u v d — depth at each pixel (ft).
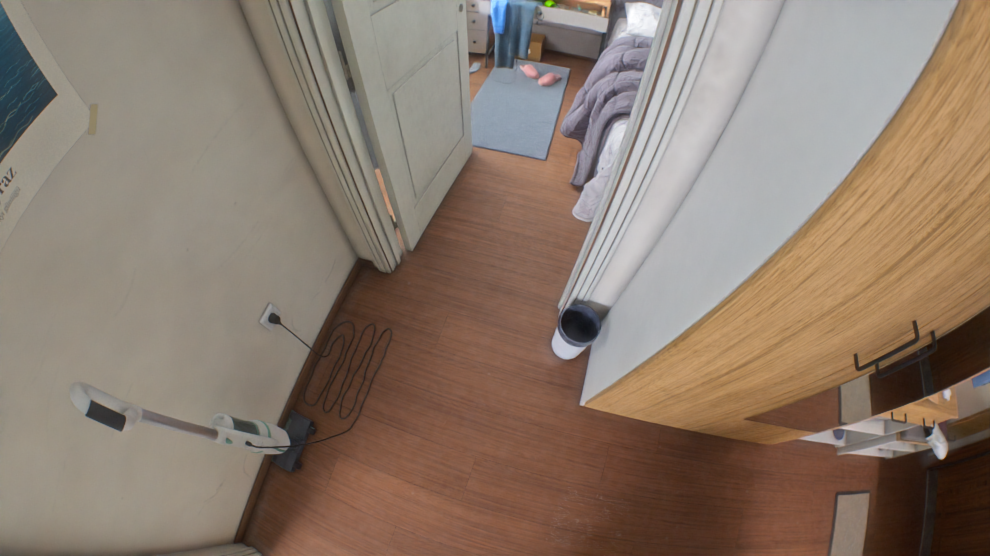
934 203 0.480
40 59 0.679
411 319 5.207
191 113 2.035
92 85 1.130
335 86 2.847
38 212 1.025
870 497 2.846
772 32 1.130
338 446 4.297
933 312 0.753
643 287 3.137
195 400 2.758
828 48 0.716
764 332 1.582
